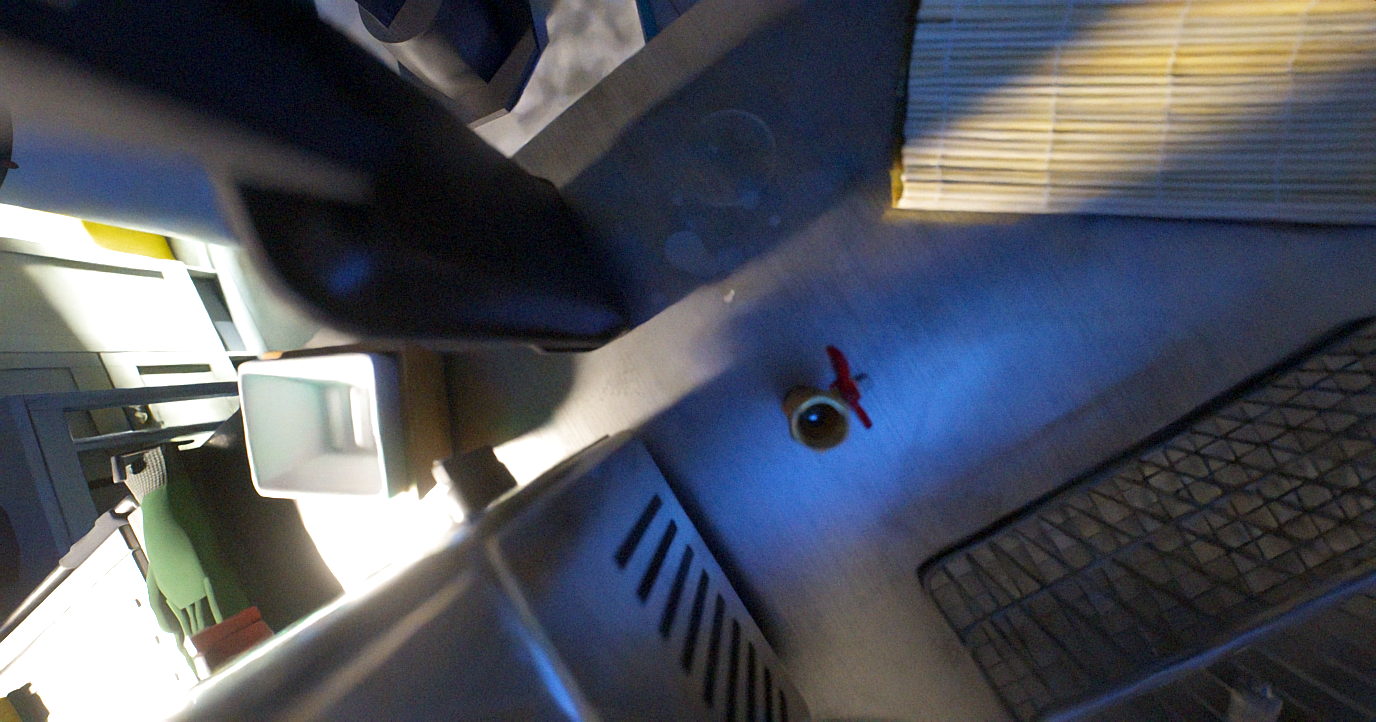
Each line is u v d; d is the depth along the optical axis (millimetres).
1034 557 164
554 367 200
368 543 234
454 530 85
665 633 108
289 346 1392
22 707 347
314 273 56
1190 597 153
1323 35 124
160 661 298
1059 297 155
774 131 172
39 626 325
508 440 208
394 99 80
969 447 166
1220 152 134
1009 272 158
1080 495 159
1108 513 157
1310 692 146
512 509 87
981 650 170
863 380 142
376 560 233
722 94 175
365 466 191
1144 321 150
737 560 189
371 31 319
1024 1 140
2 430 593
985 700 171
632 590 107
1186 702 155
